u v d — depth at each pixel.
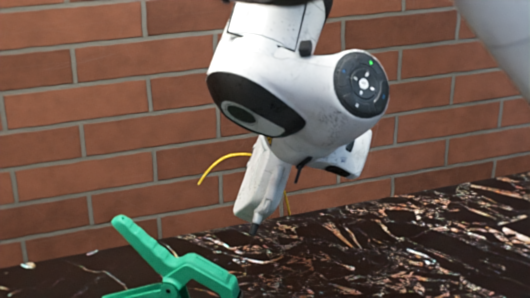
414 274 1.043
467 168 1.524
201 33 1.240
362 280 1.031
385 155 1.448
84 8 1.165
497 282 1.025
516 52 0.388
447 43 1.400
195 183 1.338
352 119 0.774
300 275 1.043
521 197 1.241
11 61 1.159
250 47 0.786
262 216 0.932
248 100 0.783
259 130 0.828
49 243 1.290
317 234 1.140
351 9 1.312
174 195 1.334
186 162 1.318
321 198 1.437
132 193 1.306
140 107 1.253
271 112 0.790
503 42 0.390
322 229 1.153
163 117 1.273
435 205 1.218
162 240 1.128
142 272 1.052
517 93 1.495
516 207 1.211
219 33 1.250
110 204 1.300
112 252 1.099
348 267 1.060
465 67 1.433
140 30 1.206
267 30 0.793
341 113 0.771
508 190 1.263
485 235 1.135
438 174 1.506
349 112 0.769
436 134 1.468
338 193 1.445
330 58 0.779
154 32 1.214
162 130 1.281
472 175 1.535
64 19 1.162
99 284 1.027
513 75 0.408
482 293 1.003
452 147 1.493
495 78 1.465
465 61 1.428
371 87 0.783
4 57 1.154
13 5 1.130
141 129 1.268
